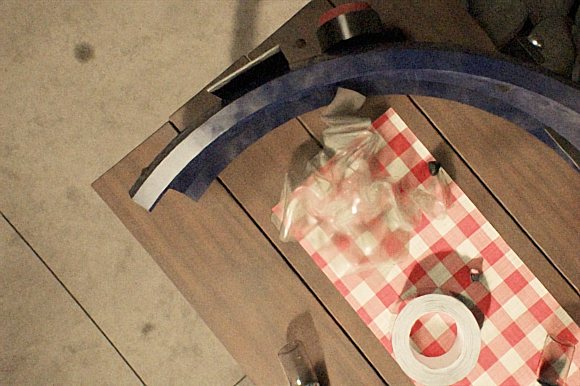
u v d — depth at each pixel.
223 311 0.872
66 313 1.666
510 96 0.866
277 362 0.870
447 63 0.678
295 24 0.887
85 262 1.670
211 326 0.871
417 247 0.874
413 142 0.880
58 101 1.686
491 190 0.879
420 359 0.841
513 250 0.875
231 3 1.696
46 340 1.663
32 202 1.676
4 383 1.659
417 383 0.867
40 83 1.688
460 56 0.680
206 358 1.661
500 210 0.877
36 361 1.661
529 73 0.679
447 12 0.888
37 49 1.691
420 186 0.877
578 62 1.413
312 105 0.879
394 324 0.822
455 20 0.887
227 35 1.692
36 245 1.672
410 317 0.822
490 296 0.872
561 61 1.493
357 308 0.871
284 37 0.886
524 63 0.691
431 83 0.879
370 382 0.869
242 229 0.876
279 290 0.873
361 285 0.872
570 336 0.870
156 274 1.669
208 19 1.694
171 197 0.878
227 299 0.873
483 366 0.868
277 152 0.880
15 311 1.666
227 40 1.692
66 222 1.674
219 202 0.878
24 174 1.679
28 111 1.685
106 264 1.670
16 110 1.685
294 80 0.678
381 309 0.871
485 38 0.886
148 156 0.880
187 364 1.660
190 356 1.661
